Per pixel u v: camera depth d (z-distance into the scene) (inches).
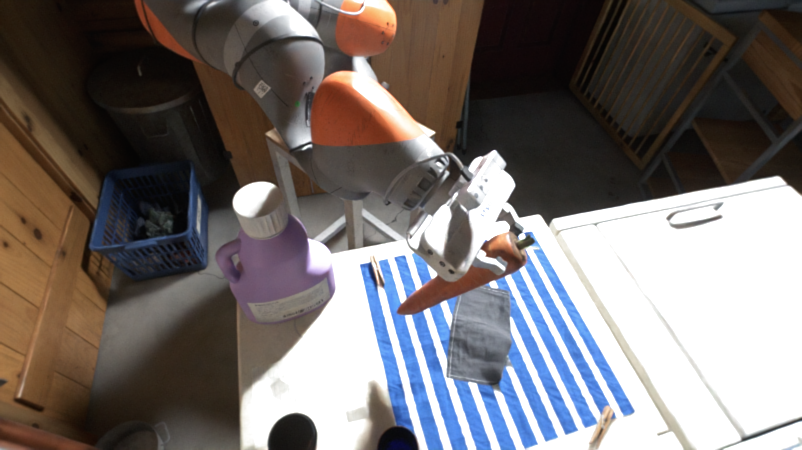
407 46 63.55
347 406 26.19
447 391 27.13
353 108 19.79
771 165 70.06
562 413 26.70
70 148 62.25
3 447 14.52
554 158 95.96
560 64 113.76
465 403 26.73
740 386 28.37
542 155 96.36
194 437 56.13
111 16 71.93
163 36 24.63
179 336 64.67
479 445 25.25
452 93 73.04
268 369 27.33
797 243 36.74
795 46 55.95
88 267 63.46
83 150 65.81
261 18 21.11
